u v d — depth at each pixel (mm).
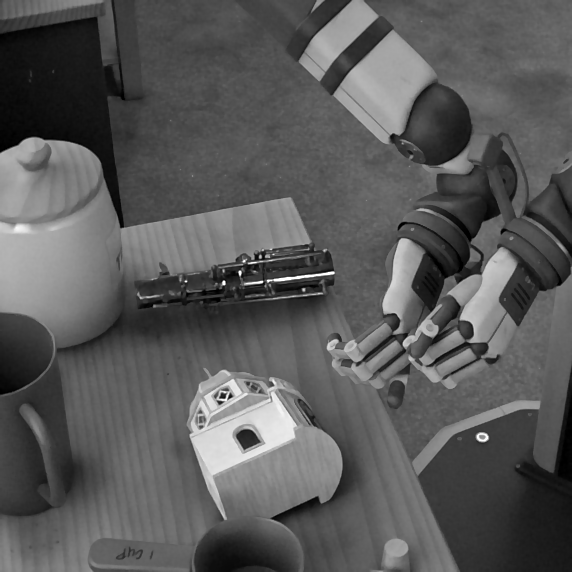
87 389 1185
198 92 3134
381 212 2739
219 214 1385
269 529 991
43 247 1146
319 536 1046
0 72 1770
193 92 3134
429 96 1043
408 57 1047
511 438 1897
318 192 2800
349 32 1040
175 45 3318
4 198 1145
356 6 1046
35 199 1141
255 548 1008
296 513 1065
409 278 1041
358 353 1024
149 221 2738
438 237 1054
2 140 1839
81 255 1166
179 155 2926
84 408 1166
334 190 2804
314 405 1162
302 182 2831
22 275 1161
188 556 964
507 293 987
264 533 995
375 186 2812
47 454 969
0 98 1795
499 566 1715
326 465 1045
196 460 1114
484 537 1755
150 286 1233
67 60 1787
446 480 1838
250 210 1389
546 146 2916
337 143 2944
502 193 1013
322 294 1247
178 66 3234
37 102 1816
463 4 3452
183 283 1234
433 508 1799
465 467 1856
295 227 1364
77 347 1229
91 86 1824
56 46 1769
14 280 1167
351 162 2884
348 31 1040
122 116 3062
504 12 3413
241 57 3258
